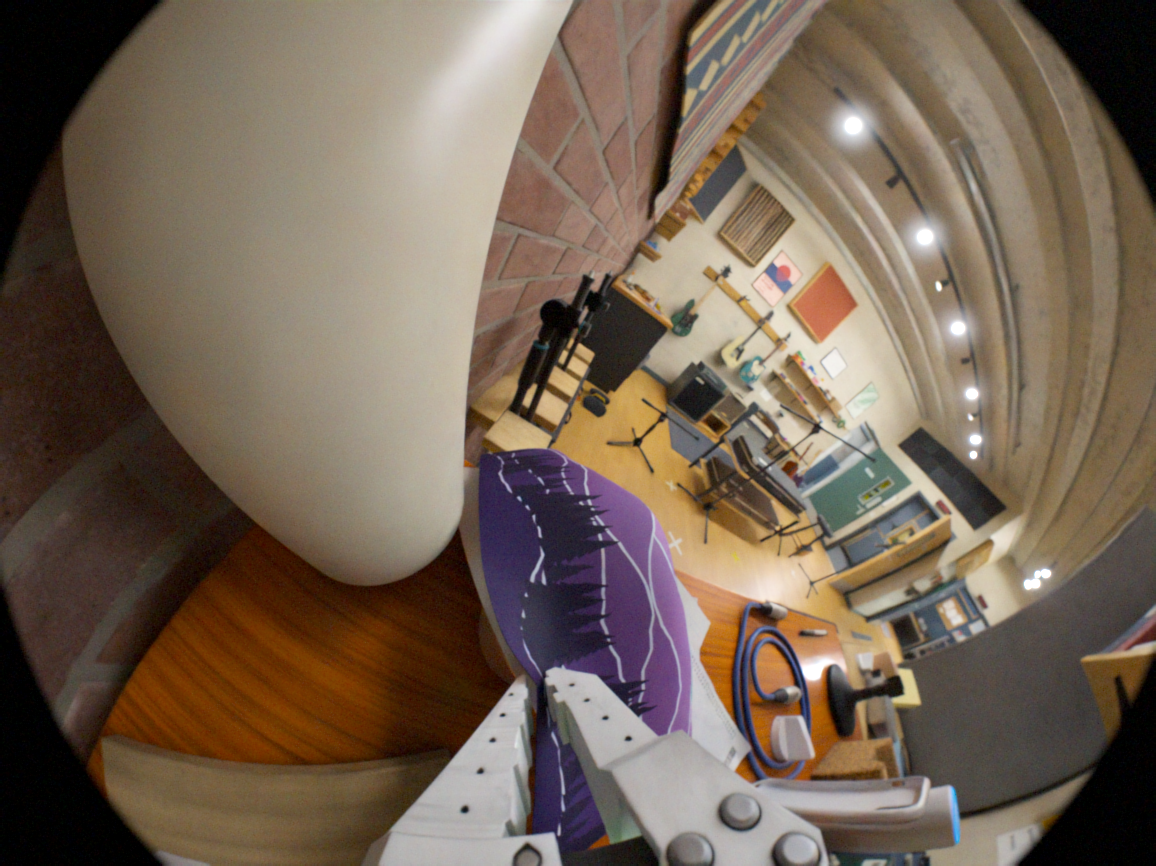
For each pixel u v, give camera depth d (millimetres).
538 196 215
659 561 123
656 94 208
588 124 176
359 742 50
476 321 301
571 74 104
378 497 56
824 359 2870
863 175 984
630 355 2178
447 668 98
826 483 4184
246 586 60
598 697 54
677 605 113
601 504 143
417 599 114
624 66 126
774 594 1809
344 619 84
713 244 2463
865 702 225
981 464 1562
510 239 238
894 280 1568
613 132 224
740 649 198
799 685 195
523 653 72
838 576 2617
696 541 1721
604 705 50
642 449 2145
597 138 211
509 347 524
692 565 1528
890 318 2141
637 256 2741
